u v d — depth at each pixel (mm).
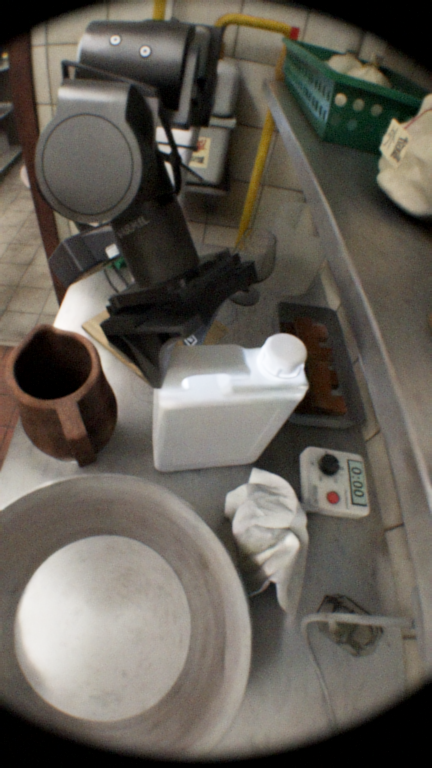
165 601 400
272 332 695
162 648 369
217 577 369
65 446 414
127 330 262
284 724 331
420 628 175
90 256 297
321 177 290
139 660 359
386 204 279
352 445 565
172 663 361
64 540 416
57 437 403
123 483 381
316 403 564
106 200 168
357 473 499
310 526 478
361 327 193
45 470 477
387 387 164
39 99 772
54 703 317
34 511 374
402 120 318
